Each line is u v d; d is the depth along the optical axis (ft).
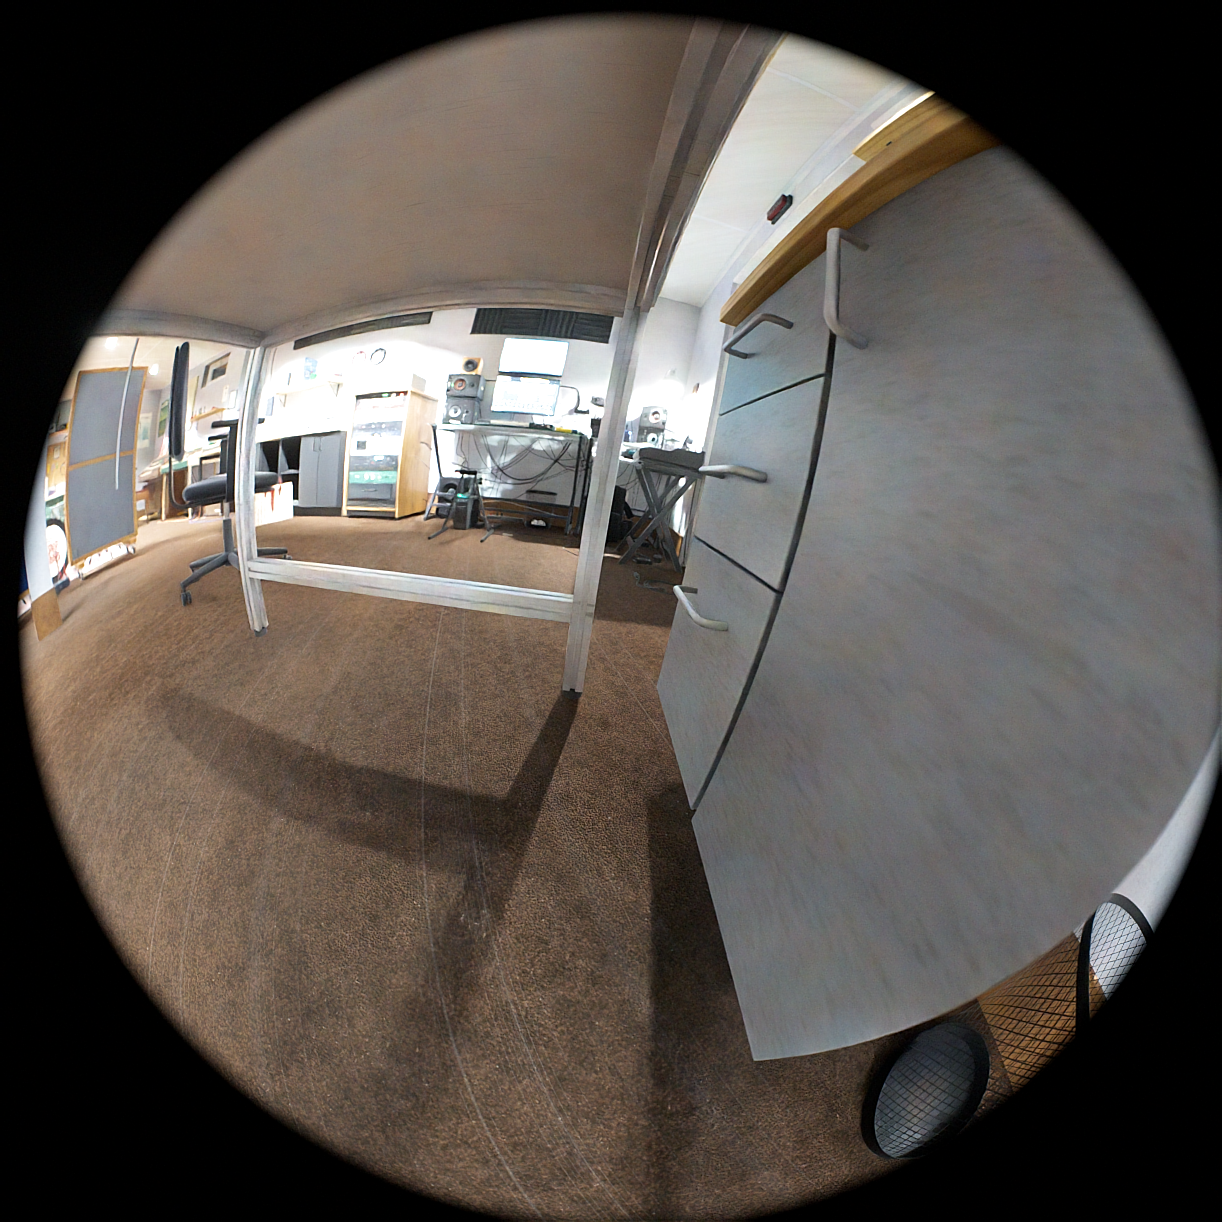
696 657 1.565
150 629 1.257
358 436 6.388
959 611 0.381
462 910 0.958
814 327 0.728
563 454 8.868
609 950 0.941
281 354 5.678
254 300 0.604
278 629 2.231
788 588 0.904
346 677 2.017
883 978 0.272
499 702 2.249
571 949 0.921
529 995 0.707
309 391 6.679
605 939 0.984
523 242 0.963
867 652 0.586
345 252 0.655
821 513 0.772
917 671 0.456
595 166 0.471
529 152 0.369
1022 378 0.193
